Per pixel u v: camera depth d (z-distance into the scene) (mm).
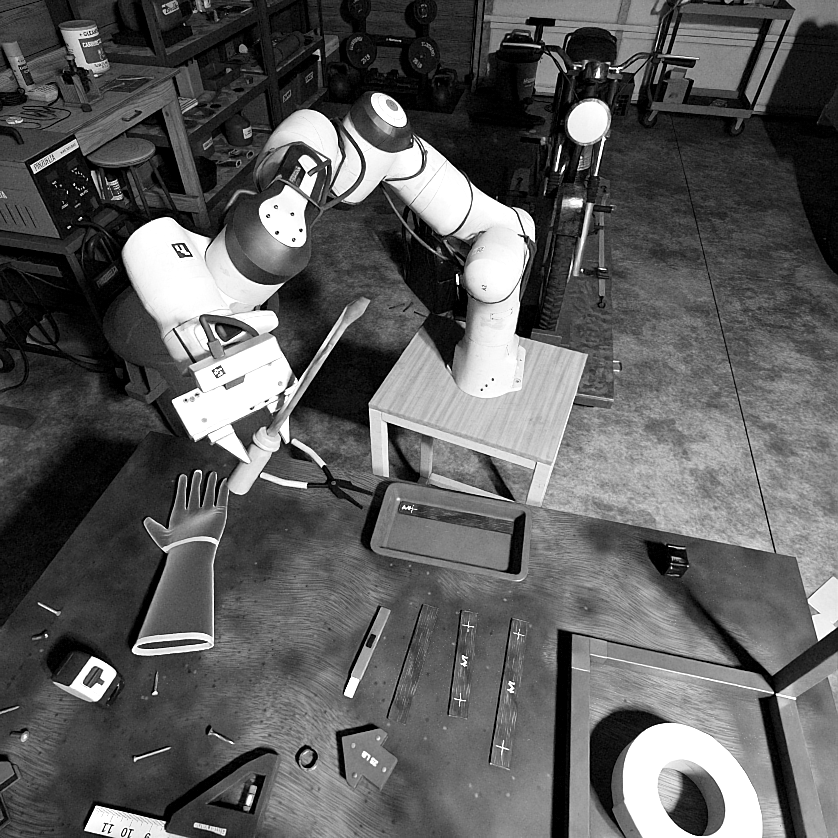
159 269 636
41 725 752
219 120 3493
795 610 879
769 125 4866
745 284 3141
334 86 5067
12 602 1805
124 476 1040
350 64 5249
